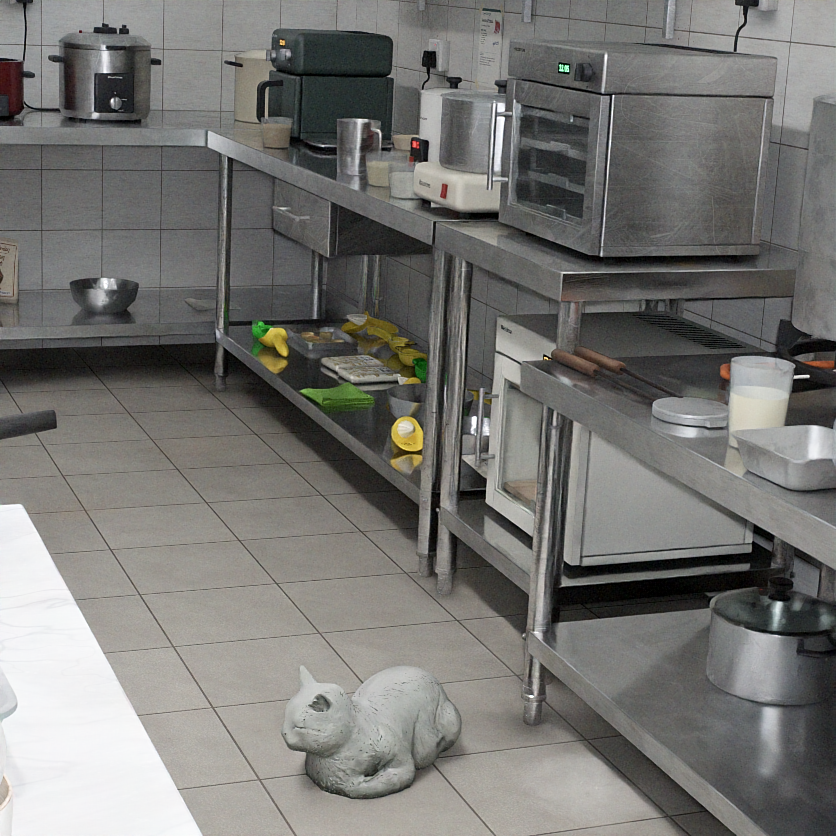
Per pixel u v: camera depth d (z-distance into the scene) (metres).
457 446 3.736
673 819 2.856
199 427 5.071
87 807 1.009
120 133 5.268
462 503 3.797
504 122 3.562
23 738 1.093
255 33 5.958
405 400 4.498
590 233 3.231
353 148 4.366
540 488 3.074
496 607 3.763
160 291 5.990
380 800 2.870
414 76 5.397
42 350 5.934
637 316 3.721
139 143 5.296
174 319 5.546
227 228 5.368
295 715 2.829
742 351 3.424
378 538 4.174
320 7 6.015
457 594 3.829
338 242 4.353
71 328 5.388
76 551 3.979
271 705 3.213
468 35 4.997
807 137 3.464
